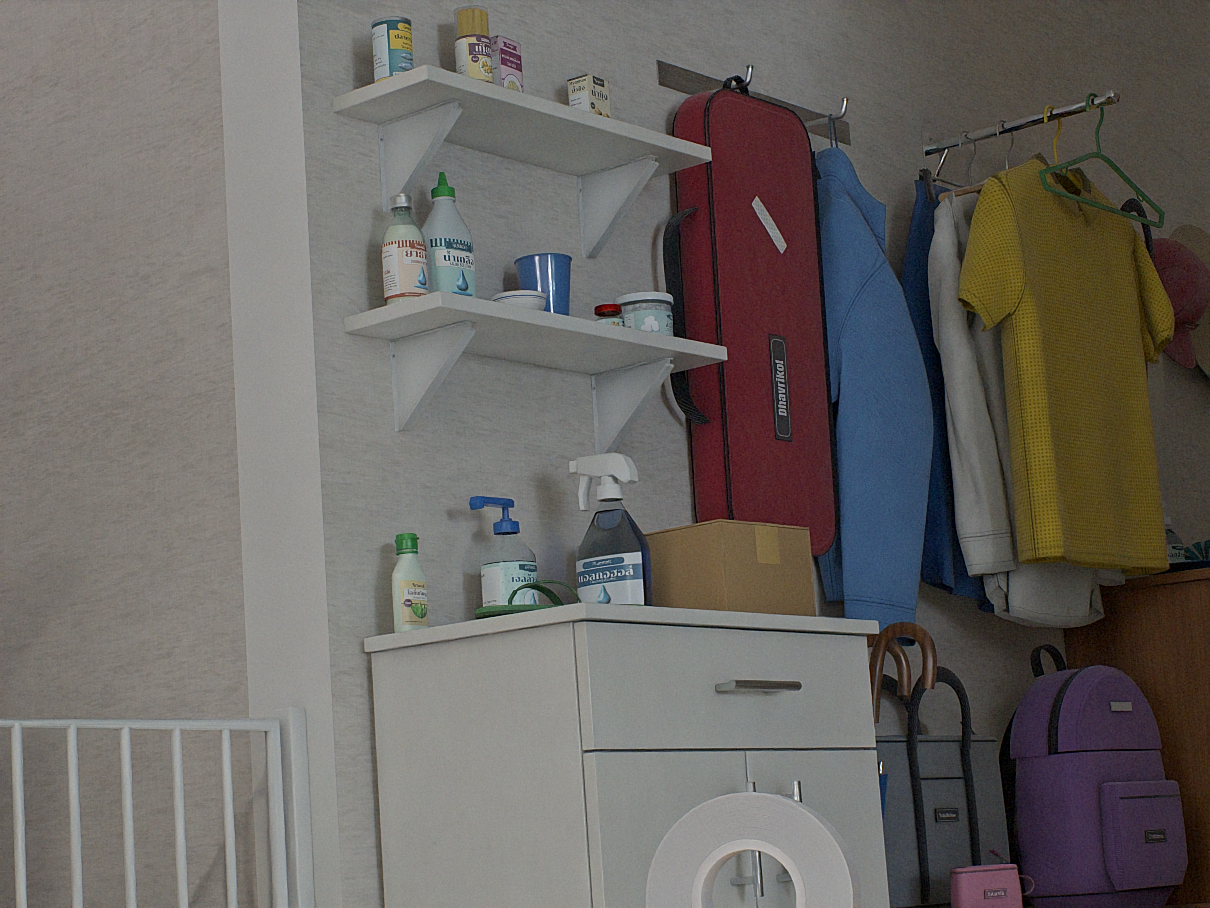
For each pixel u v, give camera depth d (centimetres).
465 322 312.1
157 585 325.1
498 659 292.4
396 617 304.9
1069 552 392.8
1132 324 420.1
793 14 406.0
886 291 390.8
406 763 300.7
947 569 396.2
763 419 365.8
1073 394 402.1
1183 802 422.5
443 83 310.4
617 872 281.7
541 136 335.1
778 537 328.7
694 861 85.2
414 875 298.3
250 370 316.8
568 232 351.9
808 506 372.0
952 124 440.0
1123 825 392.1
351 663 305.7
